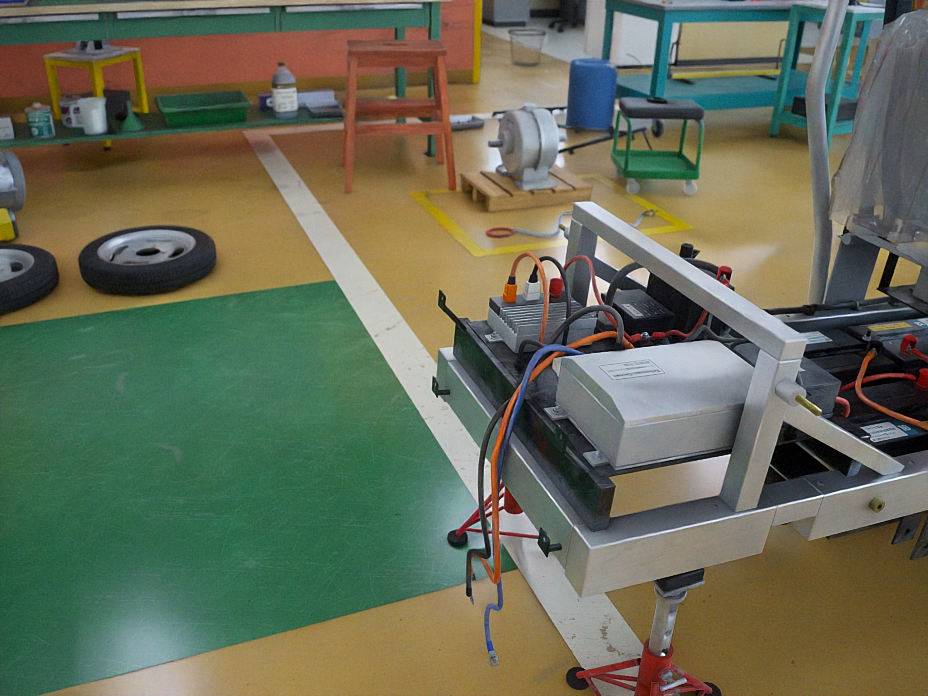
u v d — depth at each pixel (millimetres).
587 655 1497
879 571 1702
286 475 1942
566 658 1493
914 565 1719
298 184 3871
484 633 1540
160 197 3678
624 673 1463
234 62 5397
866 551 1755
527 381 1254
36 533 1740
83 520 1782
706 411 1128
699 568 1196
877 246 1884
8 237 3171
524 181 3662
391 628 1545
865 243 1815
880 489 1286
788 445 1351
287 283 2895
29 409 2157
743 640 1536
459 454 2032
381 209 3594
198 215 3482
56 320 2607
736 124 5169
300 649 1495
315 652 1491
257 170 4061
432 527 1796
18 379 2288
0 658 1449
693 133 4928
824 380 1261
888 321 1940
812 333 1774
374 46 3646
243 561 1688
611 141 4706
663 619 1245
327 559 1701
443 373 1538
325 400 2234
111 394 2232
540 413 1233
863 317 1898
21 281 2651
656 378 1161
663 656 1281
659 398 1120
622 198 3807
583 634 1541
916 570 1705
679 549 1157
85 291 2803
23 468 1936
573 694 1424
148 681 1422
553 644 1521
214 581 1636
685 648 1517
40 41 3441
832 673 1470
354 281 2918
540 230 3413
